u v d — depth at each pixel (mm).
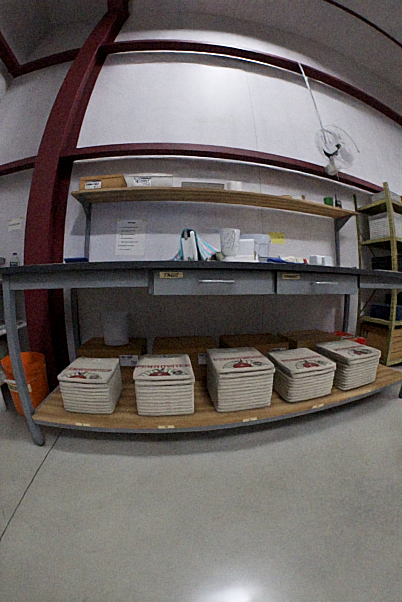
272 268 837
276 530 442
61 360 1580
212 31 1443
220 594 204
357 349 1163
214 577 273
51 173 1212
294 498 580
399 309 1542
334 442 874
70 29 1116
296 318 1841
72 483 619
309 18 1108
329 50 1669
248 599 173
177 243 1656
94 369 999
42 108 1337
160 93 1503
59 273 765
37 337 1317
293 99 1675
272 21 1384
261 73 1599
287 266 845
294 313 1834
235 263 816
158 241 1636
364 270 906
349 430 942
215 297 1728
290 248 1783
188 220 1652
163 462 838
